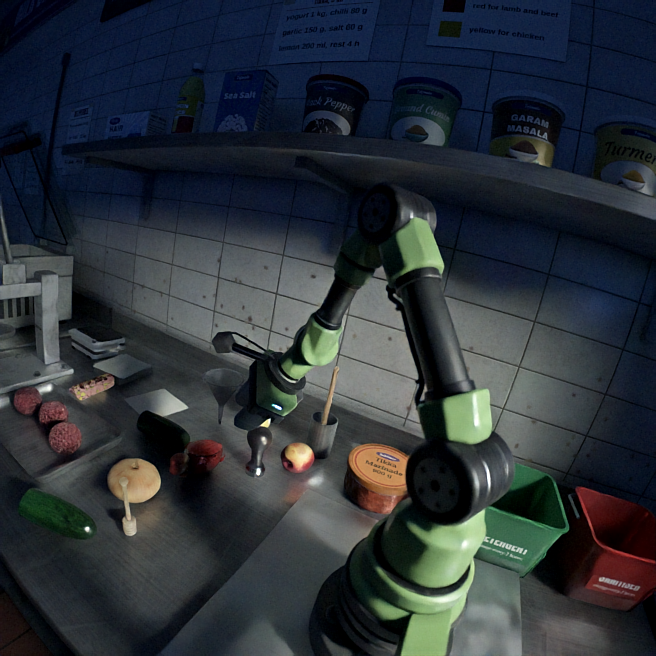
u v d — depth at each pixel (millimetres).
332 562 457
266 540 474
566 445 635
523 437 674
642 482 567
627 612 384
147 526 458
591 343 588
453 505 243
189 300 1004
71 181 1215
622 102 475
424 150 417
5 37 1492
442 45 595
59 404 593
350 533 520
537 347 637
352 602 290
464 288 682
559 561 491
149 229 1035
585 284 577
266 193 835
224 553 450
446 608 260
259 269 880
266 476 643
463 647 337
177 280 1013
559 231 582
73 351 937
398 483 594
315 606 343
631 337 550
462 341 701
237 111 634
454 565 255
